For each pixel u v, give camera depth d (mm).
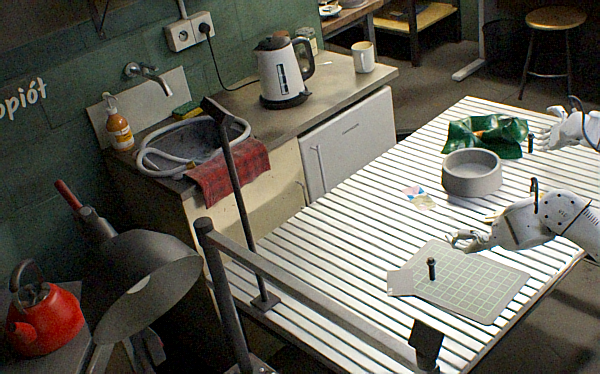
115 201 2447
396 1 5034
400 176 2222
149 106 2411
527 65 3879
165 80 2423
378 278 1827
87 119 2280
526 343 2457
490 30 4387
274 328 1743
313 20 2831
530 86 4114
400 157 2327
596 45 4162
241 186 2145
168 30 2348
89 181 2353
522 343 2460
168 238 1072
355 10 3194
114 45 2264
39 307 1766
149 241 1044
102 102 2285
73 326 1814
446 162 2126
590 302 2575
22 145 2159
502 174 2130
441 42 4909
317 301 1089
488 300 1676
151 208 2254
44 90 2149
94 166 2350
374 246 1942
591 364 2338
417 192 2121
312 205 2155
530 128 2336
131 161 2234
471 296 1697
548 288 1765
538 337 2471
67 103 2215
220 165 2099
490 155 2116
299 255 1951
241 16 2576
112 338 1116
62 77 2178
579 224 1338
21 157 2168
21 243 2257
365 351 1604
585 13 3727
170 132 2370
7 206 2186
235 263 1981
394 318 1681
